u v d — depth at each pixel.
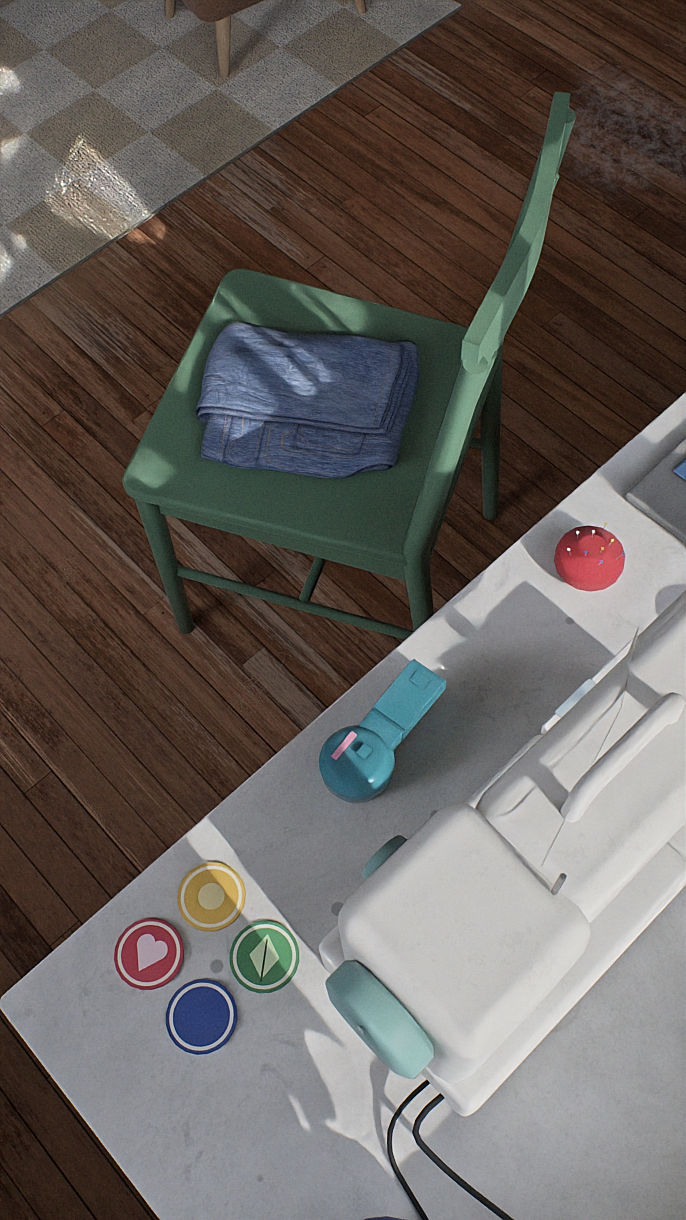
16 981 1.678
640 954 0.940
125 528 2.033
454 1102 0.833
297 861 0.987
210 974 0.946
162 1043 0.922
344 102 2.523
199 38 2.632
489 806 0.710
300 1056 0.914
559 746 0.723
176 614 1.864
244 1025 0.926
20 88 2.576
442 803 1.006
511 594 1.099
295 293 1.673
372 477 1.519
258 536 1.556
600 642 1.072
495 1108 0.891
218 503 1.509
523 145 2.439
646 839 0.696
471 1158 0.875
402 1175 0.868
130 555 2.006
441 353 1.611
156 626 1.940
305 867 0.984
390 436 1.521
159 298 2.279
